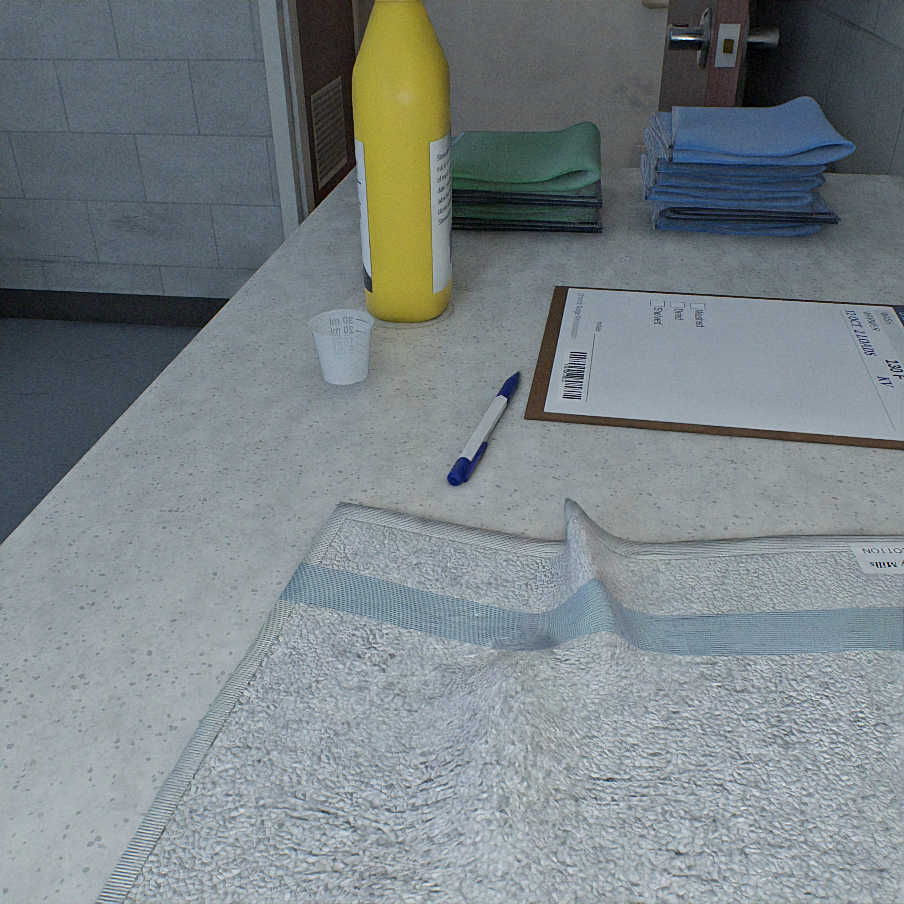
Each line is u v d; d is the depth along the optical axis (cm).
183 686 38.6
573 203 86.1
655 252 84.3
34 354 276.5
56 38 251.5
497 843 29.6
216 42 245.4
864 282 77.1
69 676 39.2
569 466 53.0
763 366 62.9
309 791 33.3
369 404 59.8
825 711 36.3
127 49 250.1
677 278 78.5
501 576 43.5
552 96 366.5
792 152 82.6
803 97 94.7
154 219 275.7
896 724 35.7
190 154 263.1
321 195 324.0
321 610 41.7
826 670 38.2
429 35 62.9
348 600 42.3
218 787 33.4
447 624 40.9
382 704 36.9
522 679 35.0
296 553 46.3
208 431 57.1
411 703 36.9
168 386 62.5
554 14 350.5
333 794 33.2
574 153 88.3
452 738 34.2
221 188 267.2
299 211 267.9
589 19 349.6
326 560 44.8
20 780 34.5
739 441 55.1
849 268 80.0
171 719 37.0
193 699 37.9
